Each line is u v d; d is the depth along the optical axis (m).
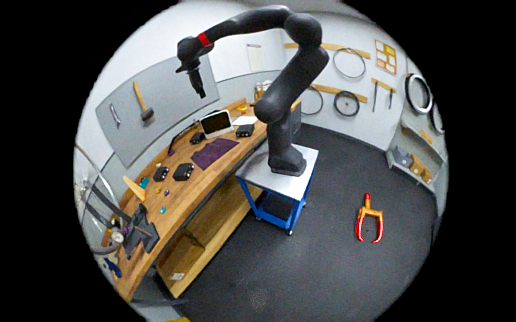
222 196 1.287
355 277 0.565
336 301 0.449
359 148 1.741
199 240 0.954
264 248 1.027
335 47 0.858
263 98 0.346
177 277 0.588
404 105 0.642
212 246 0.910
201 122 0.694
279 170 0.623
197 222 1.095
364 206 1.064
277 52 1.295
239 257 0.985
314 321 0.338
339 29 0.506
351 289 0.483
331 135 2.100
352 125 1.734
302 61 0.235
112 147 0.315
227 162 0.573
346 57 0.899
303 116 2.294
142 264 0.219
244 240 1.109
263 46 1.030
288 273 0.813
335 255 0.820
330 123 2.026
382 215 0.890
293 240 1.036
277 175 0.615
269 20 0.135
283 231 1.120
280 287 0.722
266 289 0.724
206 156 0.631
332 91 1.532
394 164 1.148
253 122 0.828
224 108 1.067
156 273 0.699
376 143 1.564
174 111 0.676
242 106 1.135
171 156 0.744
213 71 0.780
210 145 0.686
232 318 0.470
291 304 0.566
